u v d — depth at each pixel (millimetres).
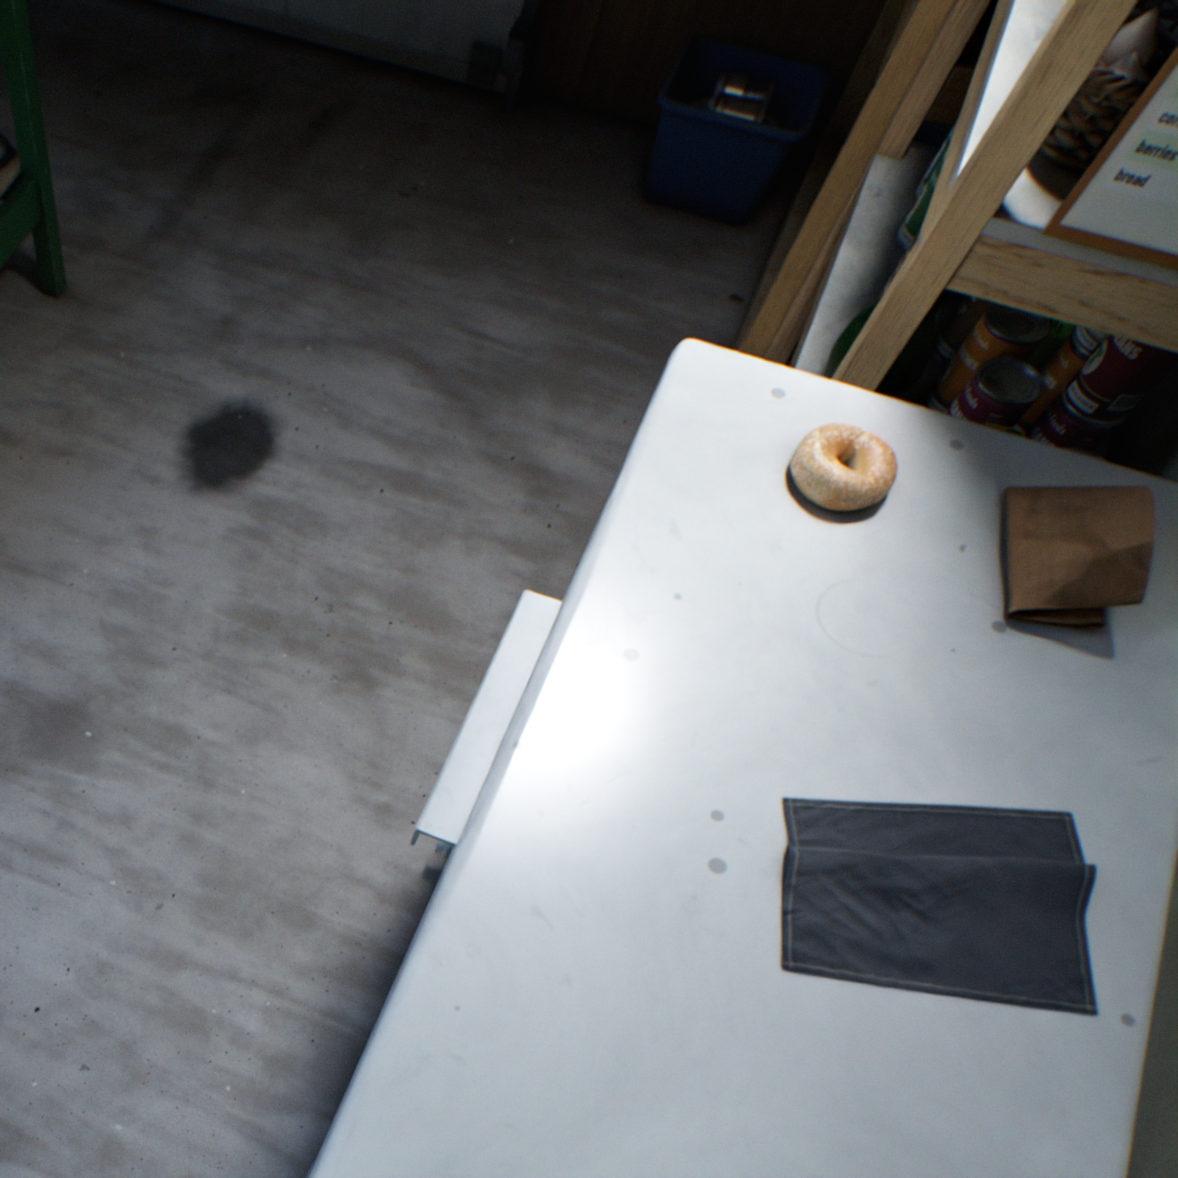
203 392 2032
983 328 1140
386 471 1956
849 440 802
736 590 780
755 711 741
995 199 783
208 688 1781
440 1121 635
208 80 2388
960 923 678
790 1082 642
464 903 688
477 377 2042
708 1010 659
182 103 2358
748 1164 624
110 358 2068
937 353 1265
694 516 806
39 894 1641
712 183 2136
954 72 1373
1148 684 747
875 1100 638
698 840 703
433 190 2244
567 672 754
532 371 2047
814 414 844
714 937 678
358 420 2003
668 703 744
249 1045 1548
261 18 2414
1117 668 752
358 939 1610
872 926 678
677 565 789
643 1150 627
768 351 1688
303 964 1595
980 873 683
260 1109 1513
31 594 1856
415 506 1924
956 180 802
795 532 799
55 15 2482
